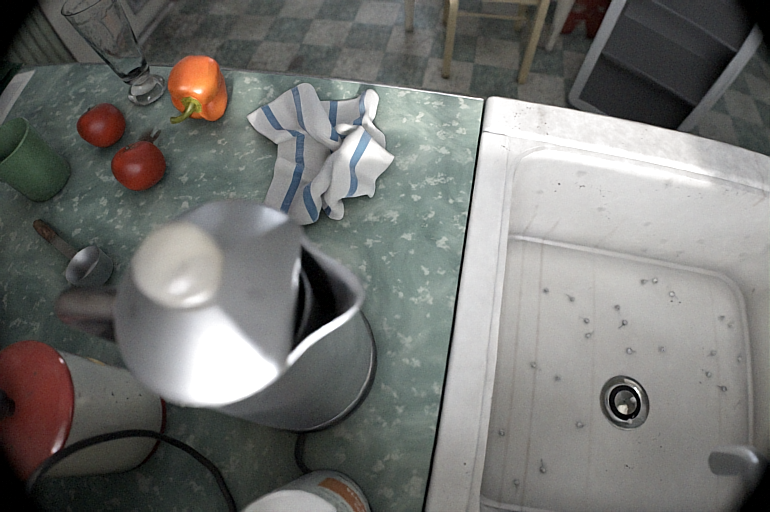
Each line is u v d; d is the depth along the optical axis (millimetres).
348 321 228
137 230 444
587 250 648
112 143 489
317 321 226
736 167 460
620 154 472
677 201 500
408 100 520
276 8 2096
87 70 582
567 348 580
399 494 325
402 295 403
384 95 525
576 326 594
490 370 367
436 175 467
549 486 500
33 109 551
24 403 226
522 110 501
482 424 347
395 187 461
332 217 441
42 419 224
